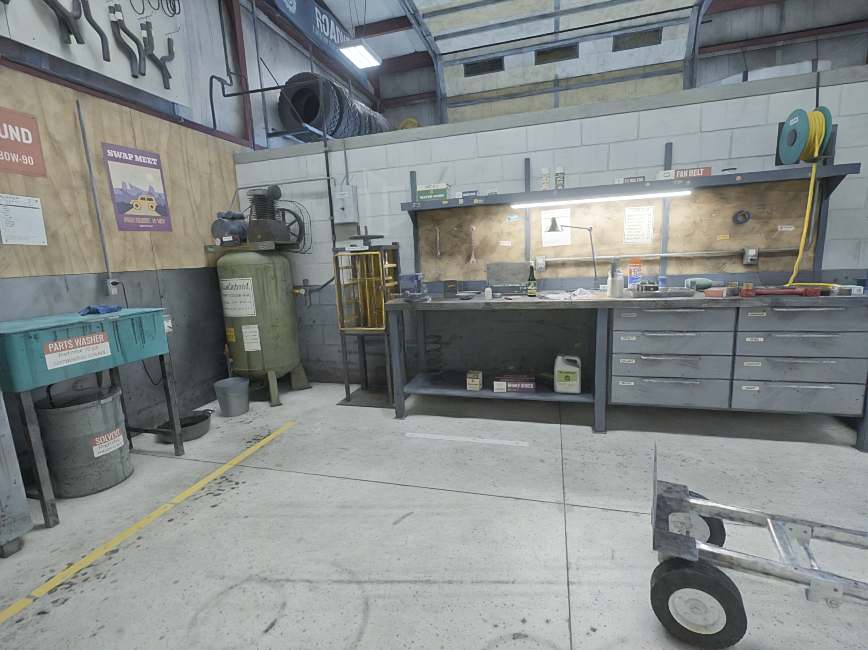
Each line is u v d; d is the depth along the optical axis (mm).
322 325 4081
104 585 1636
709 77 6177
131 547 1852
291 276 3778
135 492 2308
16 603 1568
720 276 3020
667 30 5887
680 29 5848
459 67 6745
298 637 1369
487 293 2877
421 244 3614
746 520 1478
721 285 2865
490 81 6752
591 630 1343
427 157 3499
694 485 2115
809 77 2711
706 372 2533
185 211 3490
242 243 3484
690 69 6090
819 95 2716
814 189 2784
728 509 1488
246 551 1790
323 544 1811
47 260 2536
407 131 3503
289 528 1931
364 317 3765
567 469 2327
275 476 2407
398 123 7600
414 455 2578
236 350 3552
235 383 3561
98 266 2822
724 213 2951
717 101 2876
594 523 1862
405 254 3705
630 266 2865
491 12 5661
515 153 3301
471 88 6872
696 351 2528
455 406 3371
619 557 1651
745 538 1722
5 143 2338
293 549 1789
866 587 1132
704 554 1308
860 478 2105
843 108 2694
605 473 2267
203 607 1508
